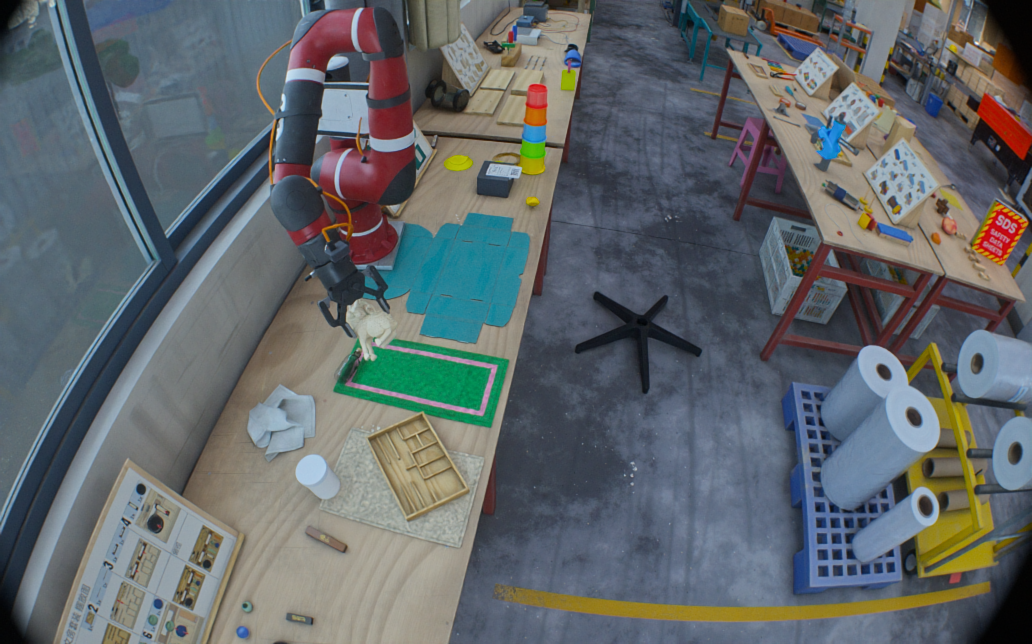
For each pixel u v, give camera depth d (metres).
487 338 1.340
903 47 5.861
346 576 0.915
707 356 2.309
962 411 1.826
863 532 1.453
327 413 1.177
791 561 1.618
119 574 0.663
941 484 1.581
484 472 1.089
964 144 4.884
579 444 2.011
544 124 1.716
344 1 1.179
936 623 1.285
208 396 1.126
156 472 0.928
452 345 1.323
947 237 1.777
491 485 1.584
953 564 1.317
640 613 1.539
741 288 2.622
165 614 0.718
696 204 3.134
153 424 0.919
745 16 4.062
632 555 1.692
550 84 2.471
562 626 1.519
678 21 6.179
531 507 1.830
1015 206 3.844
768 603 1.514
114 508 0.701
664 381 2.216
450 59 2.230
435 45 1.929
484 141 2.031
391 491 1.047
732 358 2.301
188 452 1.051
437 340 1.334
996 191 4.007
